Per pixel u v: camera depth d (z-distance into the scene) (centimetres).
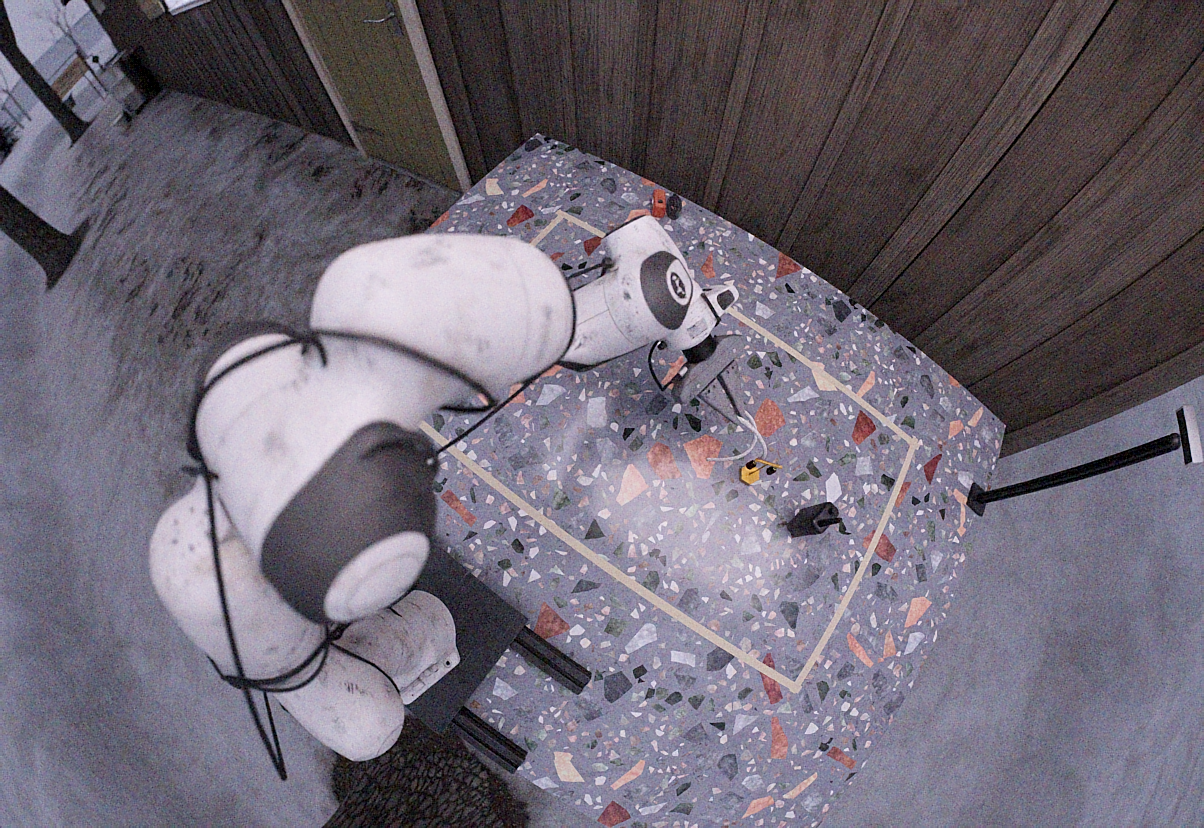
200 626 17.2
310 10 113.5
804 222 102.8
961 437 82.5
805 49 63.0
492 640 68.7
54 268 213.3
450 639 66.9
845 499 79.4
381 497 18.3
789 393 86.3
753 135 90.2
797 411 85.1
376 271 19.3
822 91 69.1
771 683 69.2
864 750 63.0
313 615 17.0
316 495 16.7
